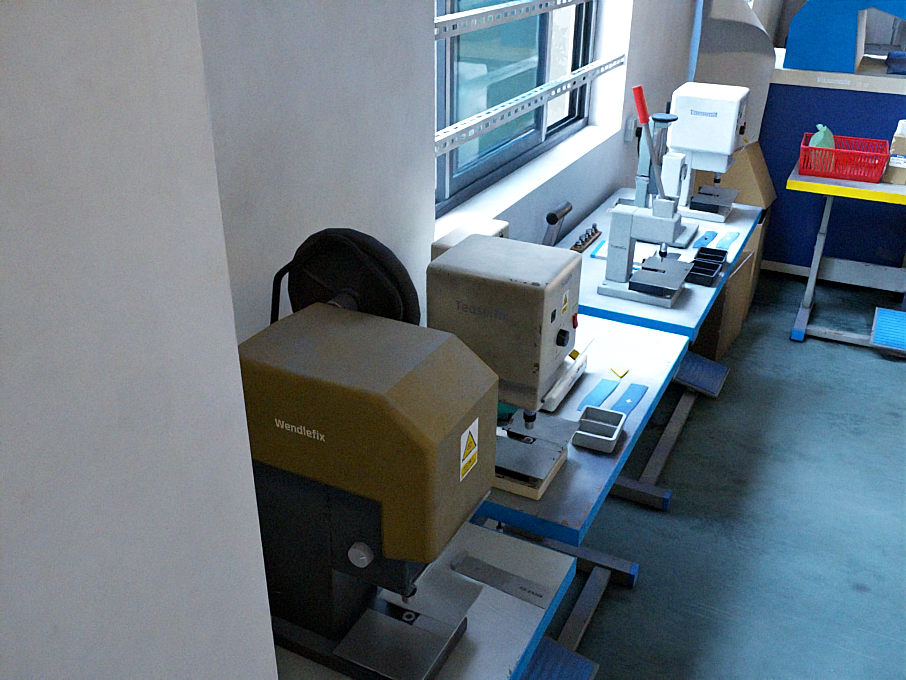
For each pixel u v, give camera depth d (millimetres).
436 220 2390
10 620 355
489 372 1123
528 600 1405
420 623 1260
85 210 345
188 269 406
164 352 403
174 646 459
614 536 2698
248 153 1409
